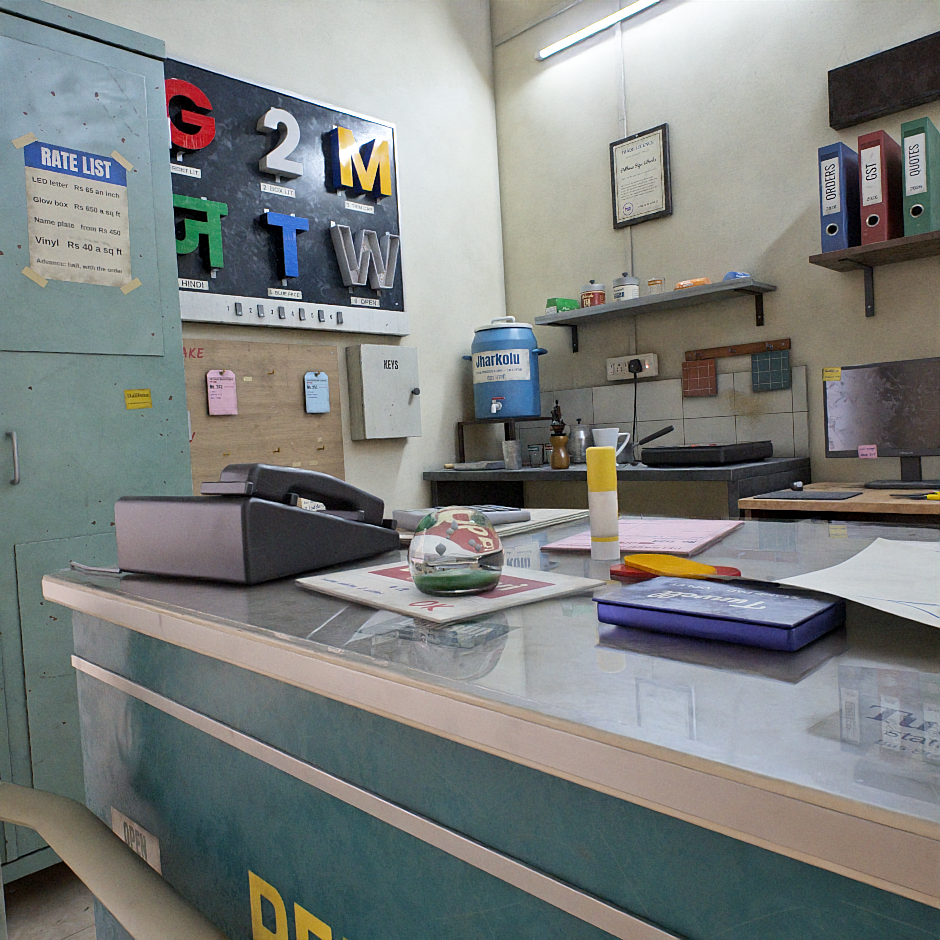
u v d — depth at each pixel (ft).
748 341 8.738
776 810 0.829
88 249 5.594
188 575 2.213
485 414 10.064
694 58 8.970
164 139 6.018
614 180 9.764
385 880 1.447
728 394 8.879
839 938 0.857
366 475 9.436
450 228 10.501
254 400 8.305
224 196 8.046
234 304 7.996
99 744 2.490
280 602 1.912
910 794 0.780
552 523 3.048
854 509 6.151
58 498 5.444
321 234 8.895
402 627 1.586
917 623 1.405
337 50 9.212
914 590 1.584
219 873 1.938
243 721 1.797
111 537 5.683
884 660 1.206
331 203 8.999
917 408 7.008
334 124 9.043
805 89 8.124
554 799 1.138
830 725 0.963
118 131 5.757
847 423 7.441
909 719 0.968
